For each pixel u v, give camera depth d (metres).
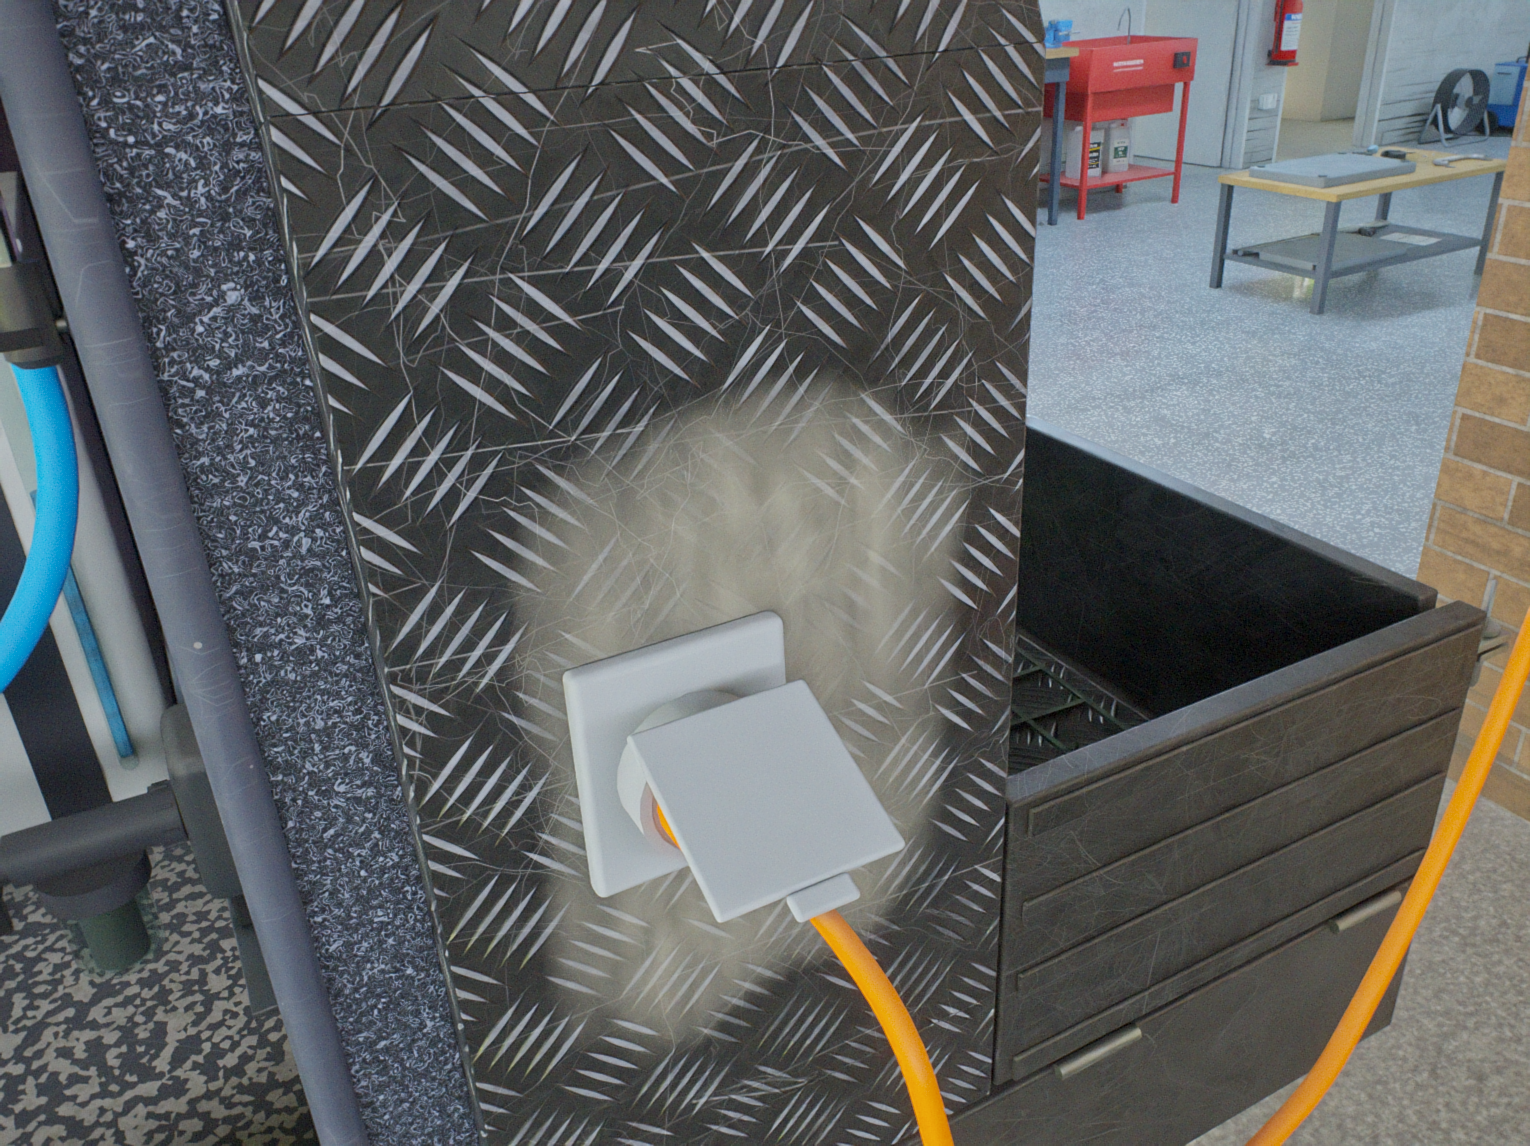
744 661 0.484
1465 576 2.184
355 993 0.504
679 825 0.414
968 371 0.498
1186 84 6.878
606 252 0.406
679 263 0.420
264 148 0.364
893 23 0.428
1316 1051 0.879
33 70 0.331
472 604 0.432
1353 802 0.777
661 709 0.472
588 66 0.383
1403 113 8.573
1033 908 0.652
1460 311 5.002
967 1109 0.700
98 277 0.349
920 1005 0.644
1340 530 3.277
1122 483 1.000
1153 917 0.710
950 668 0.558
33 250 0.867
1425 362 4.459
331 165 0.357
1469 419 2.103
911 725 0.560
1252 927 0.777
